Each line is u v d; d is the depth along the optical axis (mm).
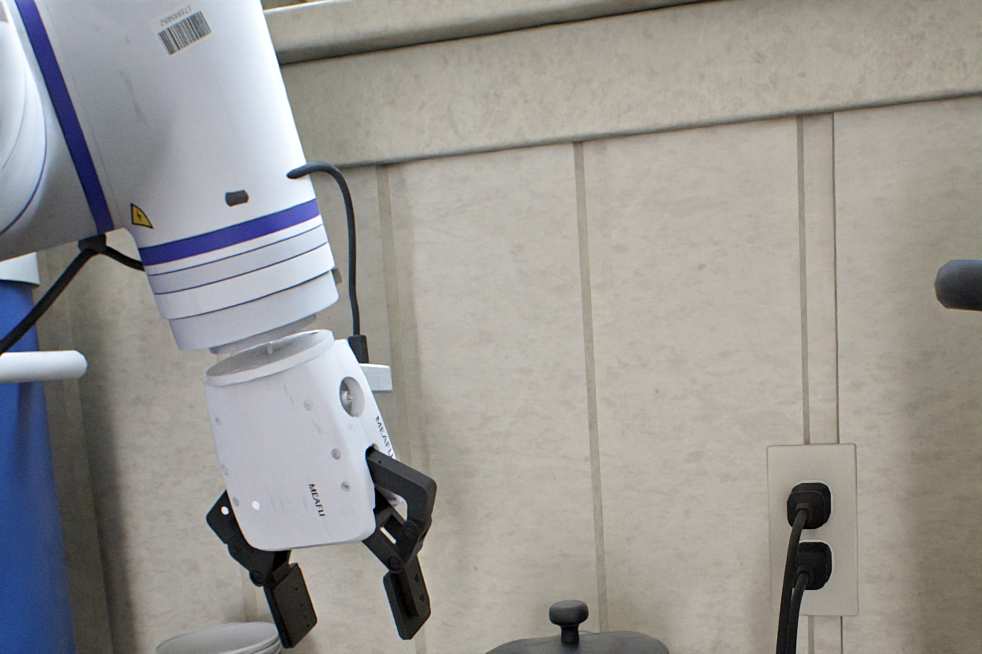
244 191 519
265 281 534
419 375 843
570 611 569
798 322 740
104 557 960
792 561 647
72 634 812
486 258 796
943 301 427
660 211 754
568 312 785
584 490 805
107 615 969
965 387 716
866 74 686
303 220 550
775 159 726
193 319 536
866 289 723
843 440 745
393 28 741
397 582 615
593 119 740
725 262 747
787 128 720
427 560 868
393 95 778
